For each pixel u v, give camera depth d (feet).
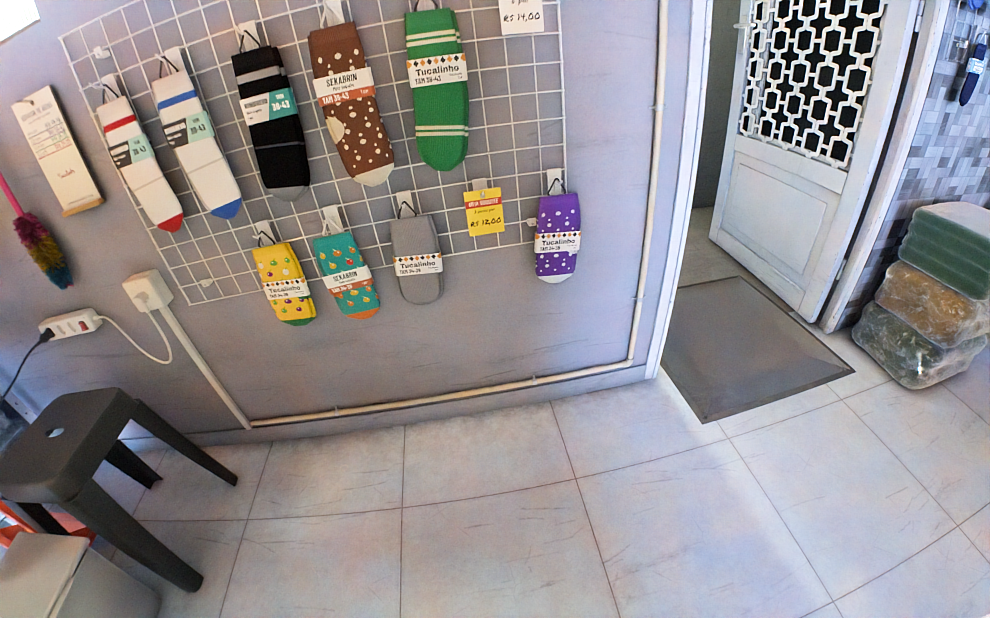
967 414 2.420
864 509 2.120
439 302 2.838
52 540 1.664
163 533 2.670
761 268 4.659
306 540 2.643
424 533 2.648
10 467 1.608
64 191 1.849
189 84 1.606
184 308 2.571
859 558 1.866
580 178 2.403
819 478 2.426
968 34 1.812
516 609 2.129
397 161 2.206
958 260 2.234
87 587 1.610
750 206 4.704
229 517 2.820
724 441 2.911
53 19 1.339
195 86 1.757
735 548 2.184
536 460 3.081
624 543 2.389
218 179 1.920
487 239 2.586
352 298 2.504
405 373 3.218
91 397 2.148
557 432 3.290
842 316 3.600
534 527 2.596
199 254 2.348
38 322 2.413
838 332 3.699
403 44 1.829
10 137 1.613
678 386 3.497
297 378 3.113
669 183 2.484
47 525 1.892
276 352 2.924
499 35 1.858
